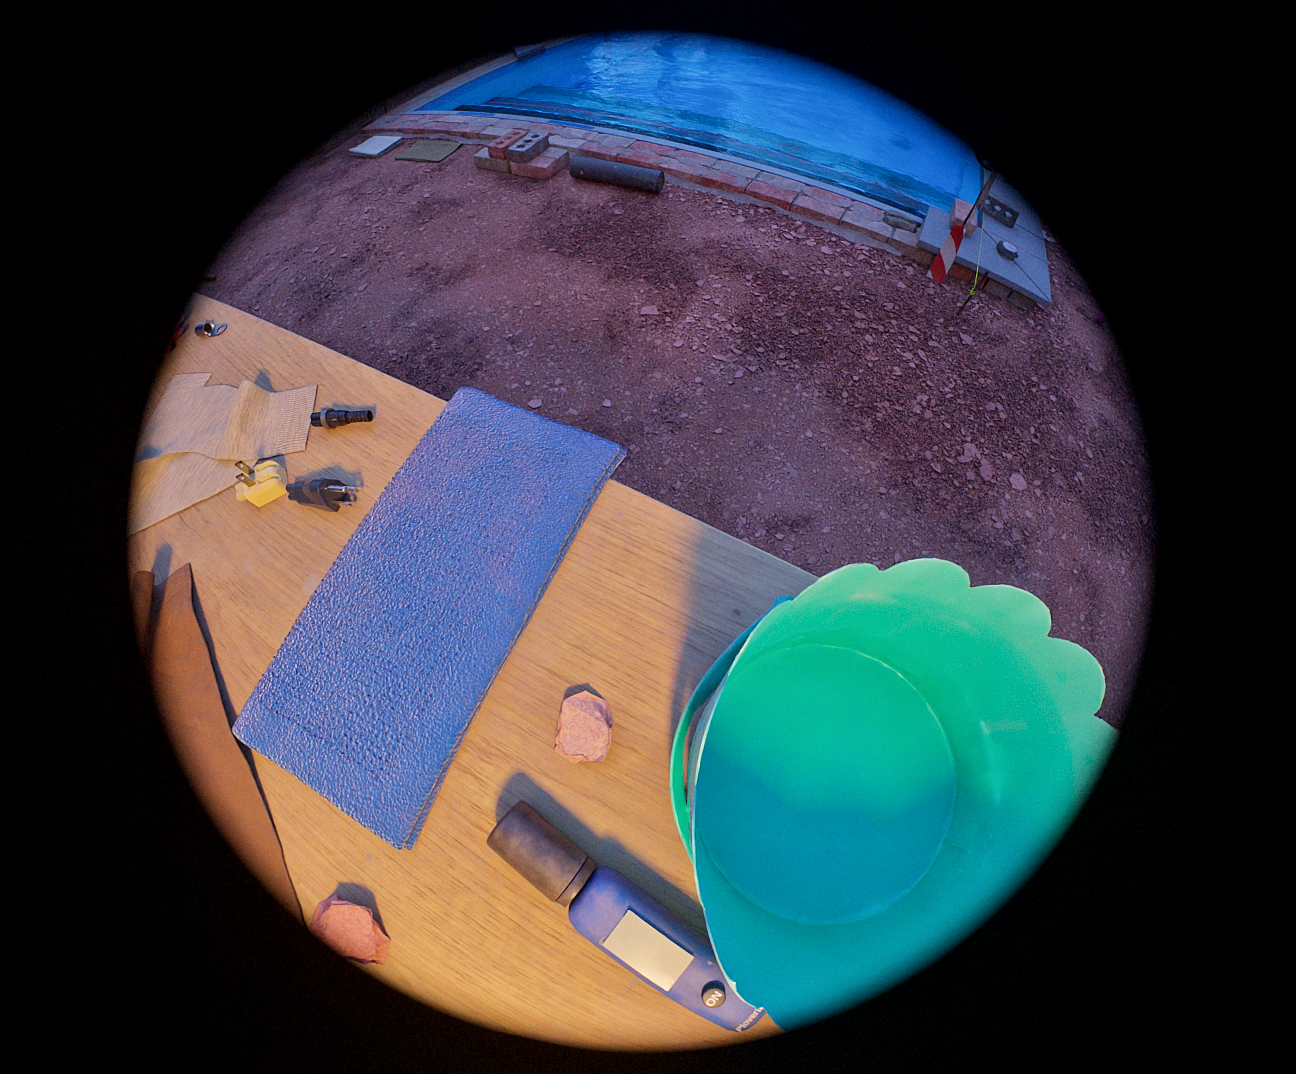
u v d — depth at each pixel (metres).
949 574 0.176
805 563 1.215
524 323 1.581
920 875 0.226
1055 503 1.281
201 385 0.381
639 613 0.292
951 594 0.188
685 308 1.602
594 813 0.247
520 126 2.150
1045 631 0.168
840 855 0.233
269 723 0.252
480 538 0.304
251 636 0.287
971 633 0.202
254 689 0.272
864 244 1.768
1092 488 1.304
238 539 0.316
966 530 1.249
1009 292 1.625
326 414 0.340
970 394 1.450
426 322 1.600
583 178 1.944
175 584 0.297
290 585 0.301
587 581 0.301
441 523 0.309
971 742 0.231
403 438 0.349
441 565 0.297
